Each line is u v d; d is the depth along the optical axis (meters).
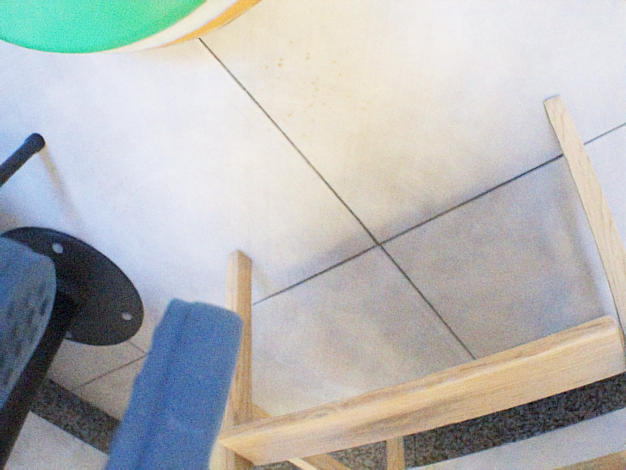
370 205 0.651
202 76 0.540
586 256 0.679
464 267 0.716
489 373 0.359
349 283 0.760
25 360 0.066
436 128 0.563
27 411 0.666
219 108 0.568
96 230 0.726
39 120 0.592
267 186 0.644
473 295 0.757
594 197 0.416
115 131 0.599
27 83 0.554
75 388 1.112
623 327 0.341
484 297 0.758
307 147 0.597
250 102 0.560
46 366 0.723
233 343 0.064
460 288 0.748
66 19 0.323
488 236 0.671
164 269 0.774
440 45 0.492
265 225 0.691
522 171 0.591
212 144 0.604
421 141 0.577
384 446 1.092
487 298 0.759
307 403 1.033
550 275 0.713
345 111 0.559
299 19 0.487
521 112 0.536
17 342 0.061
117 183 0.658
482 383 0.369
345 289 0.770
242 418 0.549
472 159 0.587
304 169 0.620
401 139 0.578
